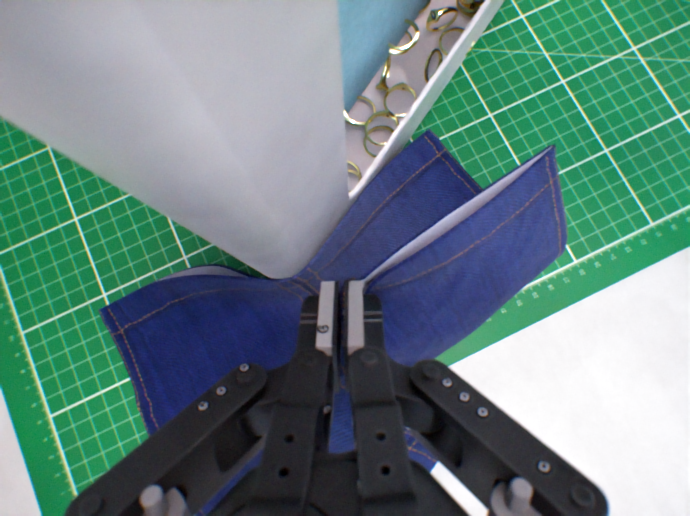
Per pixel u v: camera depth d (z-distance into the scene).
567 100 0.296
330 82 0.117
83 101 0.059
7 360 0.274
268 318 0.269
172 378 0.267
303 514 0.107
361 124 0.278
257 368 0.147
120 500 0.114
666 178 0.285
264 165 0.111
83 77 0.055
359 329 0.161
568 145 0.290
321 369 0.146
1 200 0.293
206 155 0.086
